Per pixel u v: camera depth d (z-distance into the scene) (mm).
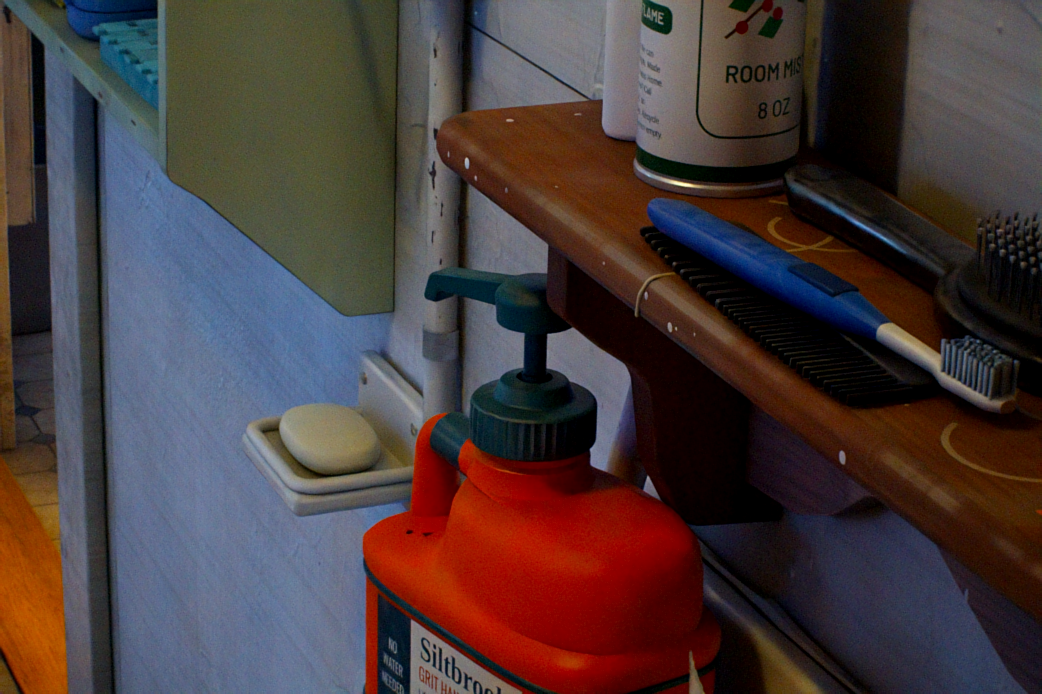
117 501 2278
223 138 1494
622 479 1155
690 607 1101
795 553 1143
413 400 1529
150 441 2146
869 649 1092
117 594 2321
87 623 2356
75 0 1702
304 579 1801
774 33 992
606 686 1083
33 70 4147
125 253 2152
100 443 2295
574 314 1077
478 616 1118
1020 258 850
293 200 1524
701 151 1004
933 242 922
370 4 1501
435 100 1421
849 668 1109
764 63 994
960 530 753
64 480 2372
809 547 1130
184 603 2108
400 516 1210
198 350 1980
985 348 817
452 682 1141
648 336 1094
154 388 2114
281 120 1504
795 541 1141
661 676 1096
